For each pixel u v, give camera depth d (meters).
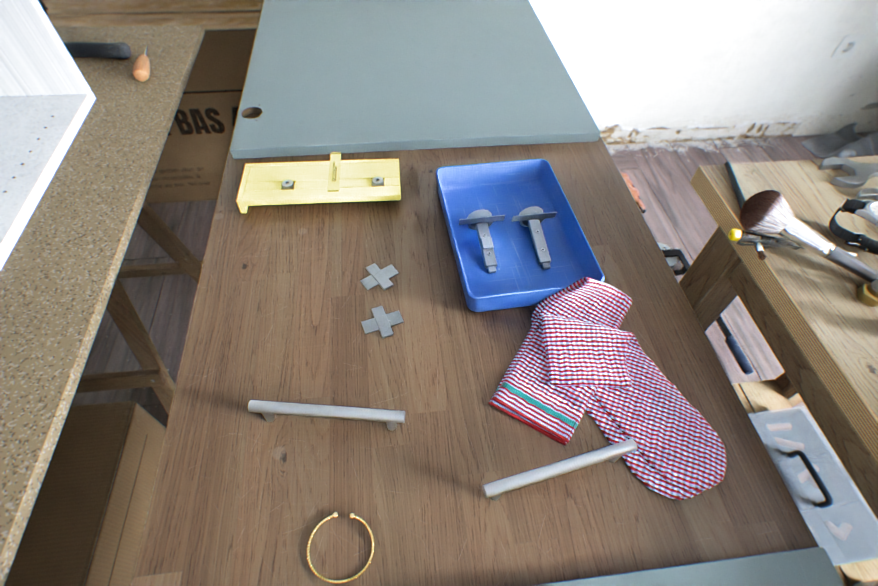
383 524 0.443
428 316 0.584
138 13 1.380
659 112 1.997
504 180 0.727
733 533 0.446
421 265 0.632
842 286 0.525
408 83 0.866
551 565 0.426
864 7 1.740
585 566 0.426
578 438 0.498
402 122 0.793
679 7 1.658
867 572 0.928
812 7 1.716
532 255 0.643
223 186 0.714
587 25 1.671
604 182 0.745
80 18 1.348
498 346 0.562
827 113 2.106
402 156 0.768
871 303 0.505
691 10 1.671
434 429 0.499
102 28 1.036
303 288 0.604
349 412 0.472
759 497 0.467
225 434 0.489
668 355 0.561
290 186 0.678
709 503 0.462
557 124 0.803
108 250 0.658
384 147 0.768
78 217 0.694
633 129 2.051
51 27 0.771
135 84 0.909
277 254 0.637
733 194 0.612
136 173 0.756
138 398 1.326
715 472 0.474
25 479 0.475
